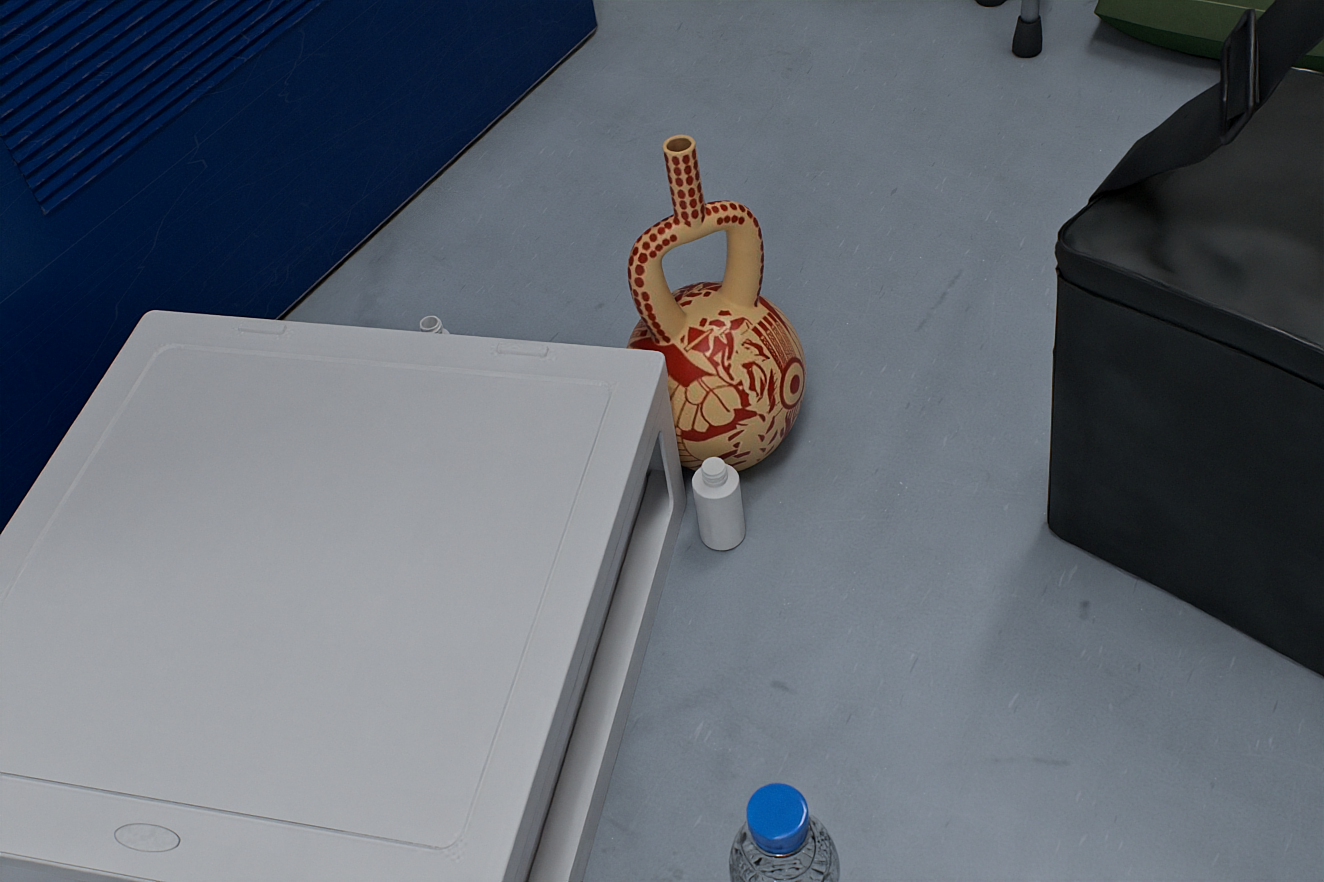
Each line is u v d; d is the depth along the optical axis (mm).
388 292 1424
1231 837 957
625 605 1099
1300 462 874
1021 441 1203
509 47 1555
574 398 1065
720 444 1147
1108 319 896
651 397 1054
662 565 1137
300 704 913
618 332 1347
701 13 1691
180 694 929
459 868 824
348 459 1050
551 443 1037
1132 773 995
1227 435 903
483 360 1100
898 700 1054
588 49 1668
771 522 1177
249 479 1049
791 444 1231
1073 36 1574
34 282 1153
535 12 1571
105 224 1191
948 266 1355
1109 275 868
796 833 760
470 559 975
